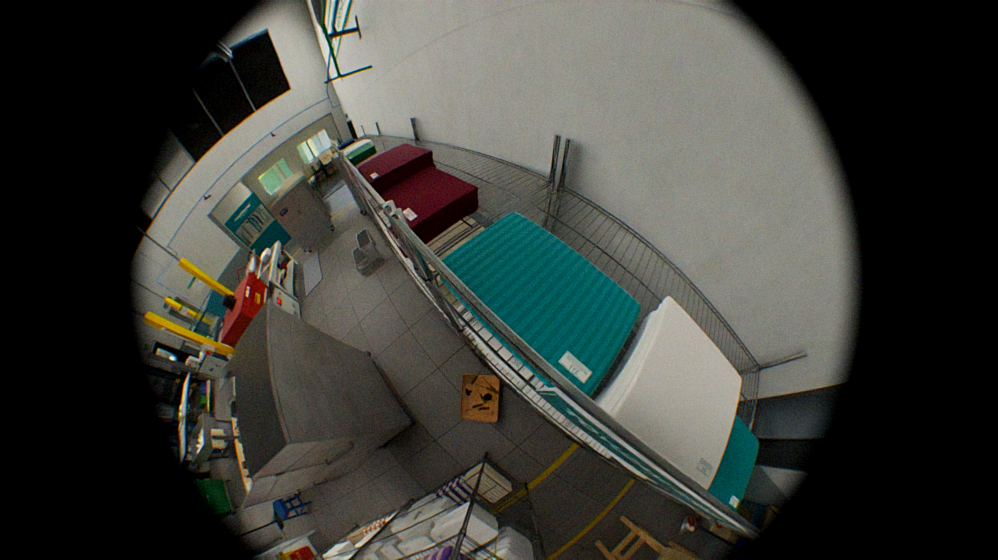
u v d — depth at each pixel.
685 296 0.483
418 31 0.349
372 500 0.895
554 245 0.417
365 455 1.041
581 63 0.257
